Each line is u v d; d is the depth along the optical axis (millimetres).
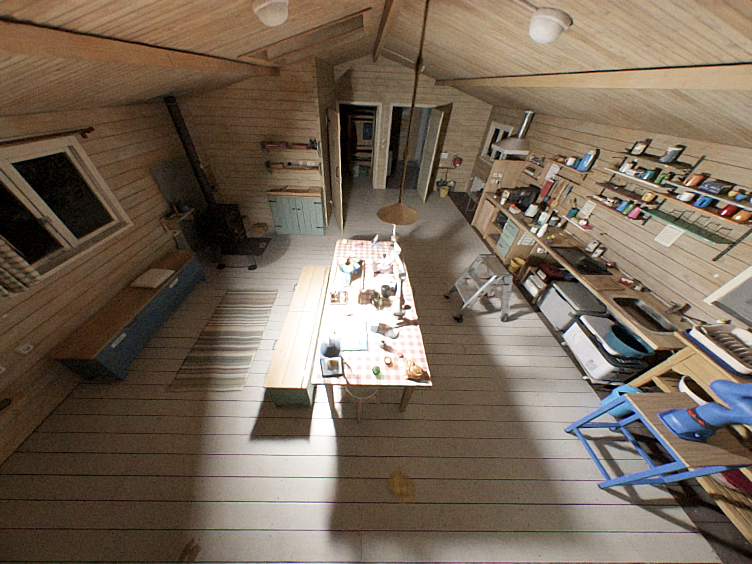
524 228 3484
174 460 1821
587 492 1763
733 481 1604
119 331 2210
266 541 1519
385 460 1869
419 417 2122
